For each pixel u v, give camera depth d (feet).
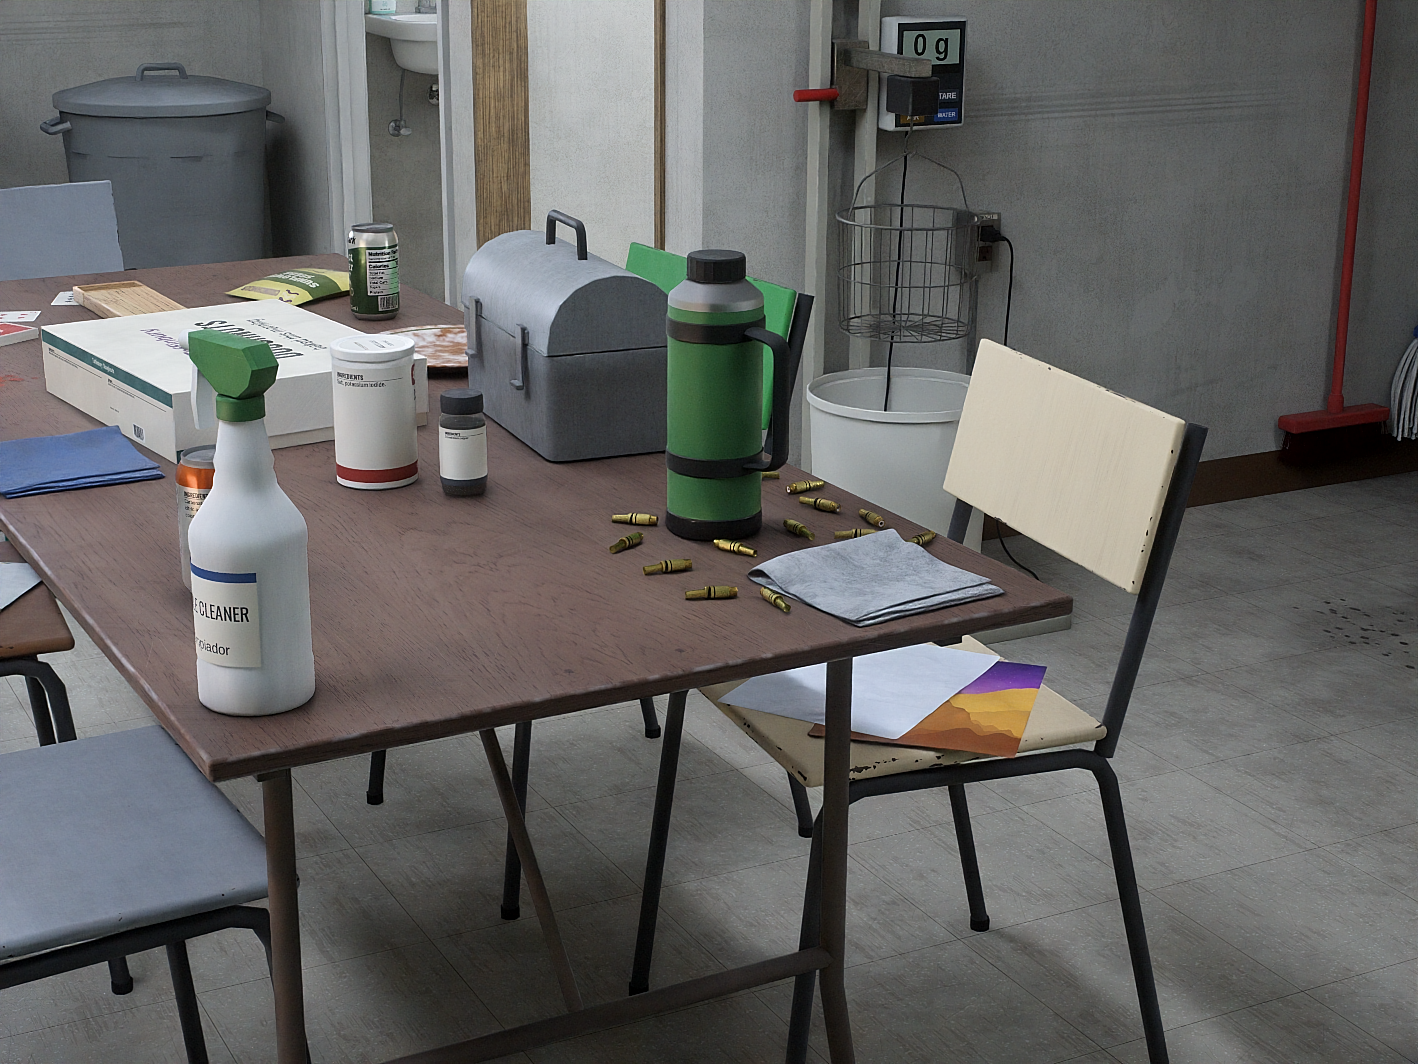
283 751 5.187
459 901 9.715
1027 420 8.305
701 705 11.918
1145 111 14.413
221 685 5.339
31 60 19.594
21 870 6.585
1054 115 14.088
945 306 14.098
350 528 6.811
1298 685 12.274
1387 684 12.301
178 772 7.276
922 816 10.595
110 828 6.866
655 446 7.644
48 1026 8.677
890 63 12.537
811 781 7.317
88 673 12.294
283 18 19.786
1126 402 7.756
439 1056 6.392
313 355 7.940
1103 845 10.308
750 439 6.662
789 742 7.558
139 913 6.348
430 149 21.536
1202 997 8.968
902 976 9.111
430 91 21.346
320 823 10.465
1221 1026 8.751
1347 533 14.962
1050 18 13.874
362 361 7.076
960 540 8.827
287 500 5.335
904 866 10.081
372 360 7.069
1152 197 14.630
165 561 6.490
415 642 5.861
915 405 13.548
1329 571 14.185
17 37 19.487
